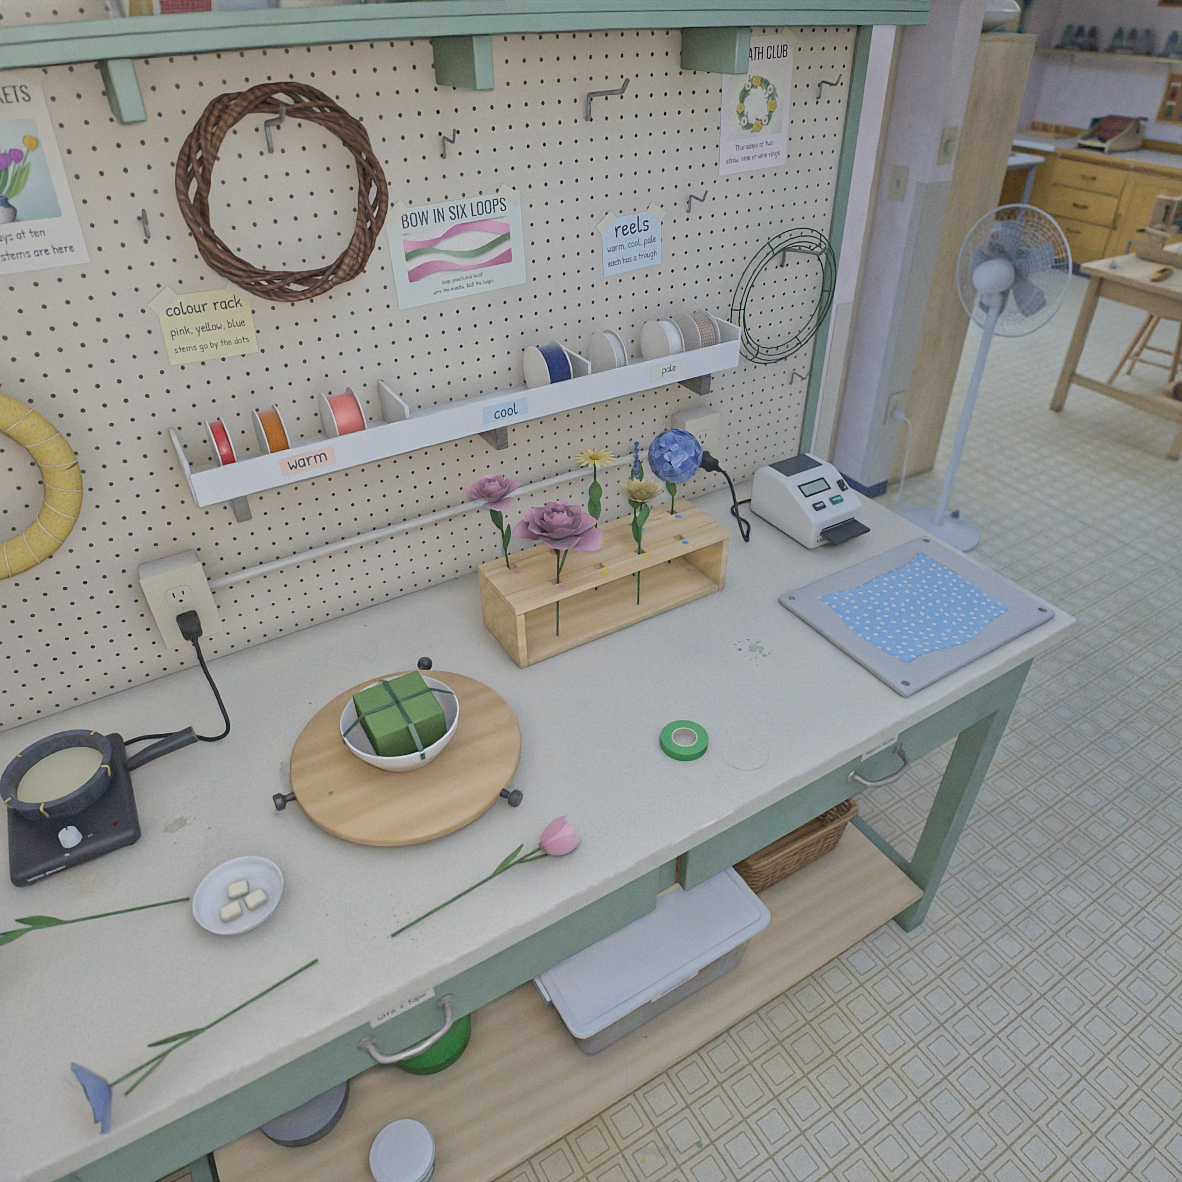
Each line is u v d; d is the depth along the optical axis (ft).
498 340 4.078
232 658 4.165
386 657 4.158
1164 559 9.933
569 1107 4.616
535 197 3.795
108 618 3.754
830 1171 4.788
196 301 3.276
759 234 4.570
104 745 3.408
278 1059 2.623
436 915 2.991
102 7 2.645
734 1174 4.792
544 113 3.614
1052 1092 5.098
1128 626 8.896
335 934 2.930
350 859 3.189
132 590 3.748
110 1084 2.402
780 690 3.925
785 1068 5.286
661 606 4.402
